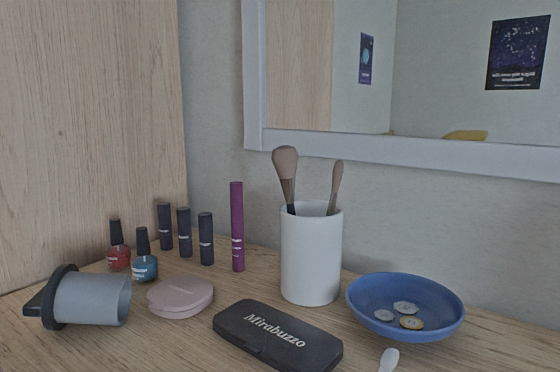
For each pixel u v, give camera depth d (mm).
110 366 321
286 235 405
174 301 395
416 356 334
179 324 382
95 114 507
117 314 358
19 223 449
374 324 341
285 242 409
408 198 457
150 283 466
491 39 361
